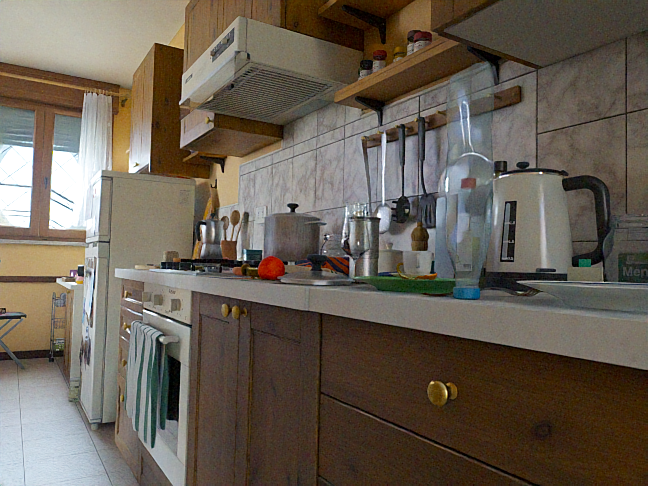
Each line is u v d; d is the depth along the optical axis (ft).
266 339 3.427
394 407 2.261
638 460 1.388
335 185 6.240
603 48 3.447
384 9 5.360
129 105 17.471
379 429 2.344
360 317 2.369
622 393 1.431
